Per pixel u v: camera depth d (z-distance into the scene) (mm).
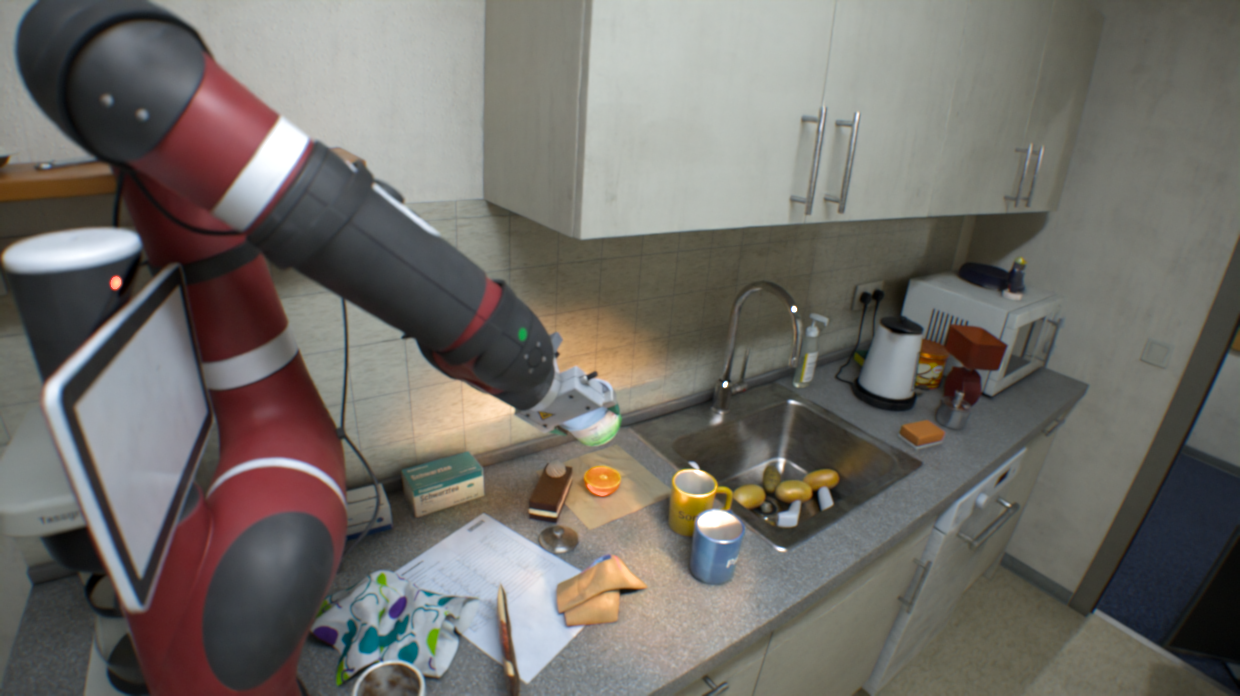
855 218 1055
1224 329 1469
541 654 757
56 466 502
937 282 1732
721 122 792
